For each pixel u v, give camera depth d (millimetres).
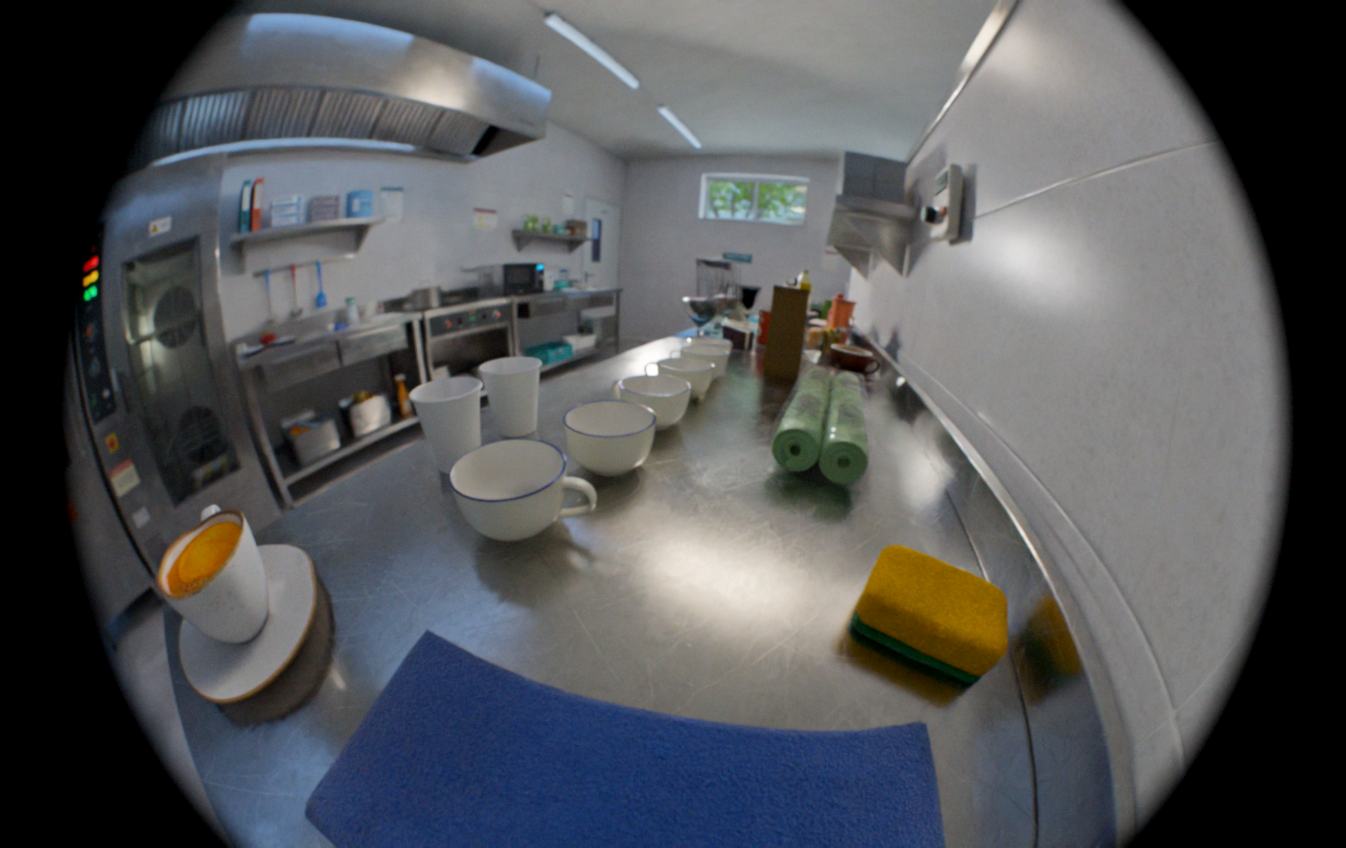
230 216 723
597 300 3671
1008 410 320
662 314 5310
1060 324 220
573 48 1608
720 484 358
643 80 2174
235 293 951
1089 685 69
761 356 942
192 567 68
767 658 182
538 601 209
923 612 167
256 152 670
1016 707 114
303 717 82
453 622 180
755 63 1782
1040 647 125
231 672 65
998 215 332
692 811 98
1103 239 134
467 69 1197
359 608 166
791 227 4164
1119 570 106
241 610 88
